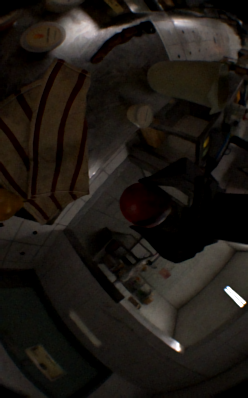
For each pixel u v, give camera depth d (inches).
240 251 113.64
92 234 87.98
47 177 9.55
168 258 4.82
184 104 51.06
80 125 8.44
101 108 8.74
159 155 53.16
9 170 7.02
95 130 9.83
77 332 41.02
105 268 133.78
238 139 35.06
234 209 3.73
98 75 6.49
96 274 49.94
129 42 4.87
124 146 59.07
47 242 63.26
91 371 21.41
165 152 55.71
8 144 5.99
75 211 64.41
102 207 77.08
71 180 11.32
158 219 7.18
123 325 36.39
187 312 102.86
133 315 37.25
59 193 11.24
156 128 35.52
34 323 35.85
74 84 5.81
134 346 29.92
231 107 29.42
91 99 7.73
